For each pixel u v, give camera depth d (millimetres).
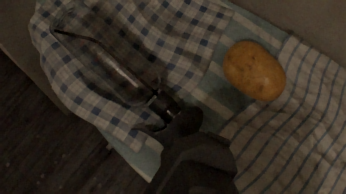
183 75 508
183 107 487
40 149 1202
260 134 478
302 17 614
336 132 488
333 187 446
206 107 490
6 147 1183
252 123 484
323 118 498
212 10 566
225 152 253
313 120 495
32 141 1212
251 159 459
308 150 472
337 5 534
